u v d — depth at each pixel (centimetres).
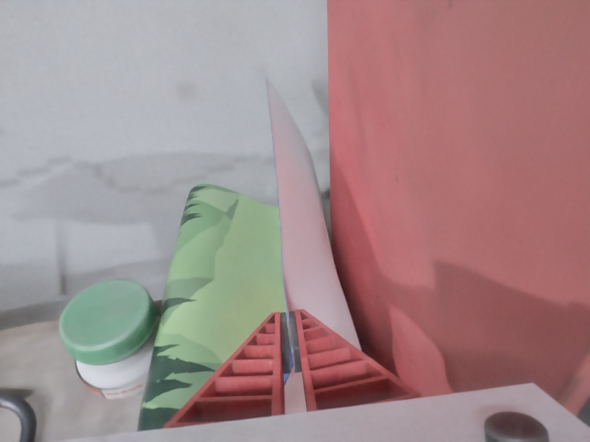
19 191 27.2
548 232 7.1
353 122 17.1
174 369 19.3
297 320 13.4
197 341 20.5
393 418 5.2
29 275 31.3
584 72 5.8
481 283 9.5
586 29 5.7
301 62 25.8
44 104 24.3
